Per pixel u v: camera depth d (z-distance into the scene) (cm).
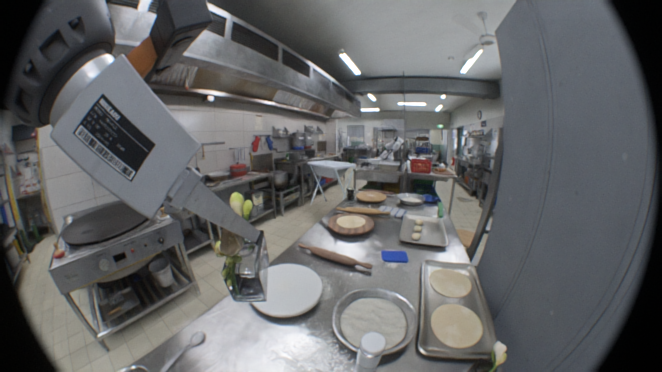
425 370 25.3
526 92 33.0
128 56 7.0
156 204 8.9
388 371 27.2
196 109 214.4
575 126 15.9
